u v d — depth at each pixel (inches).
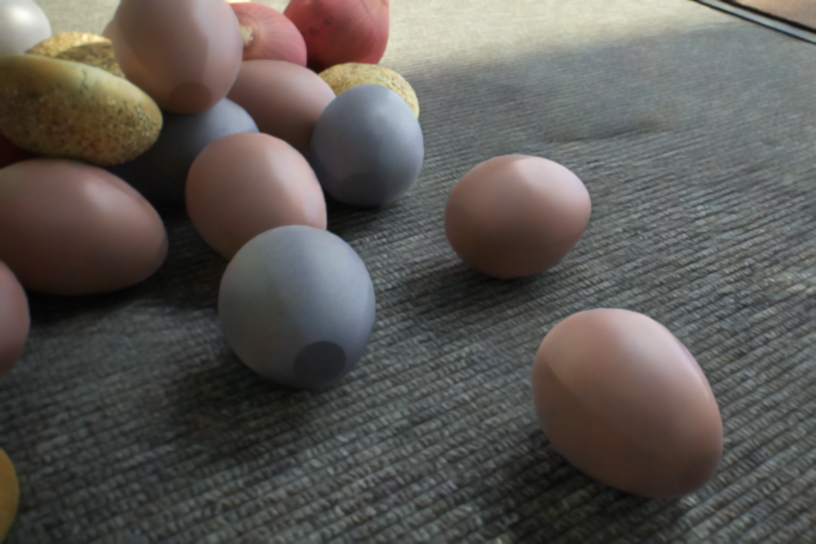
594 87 27.04
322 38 23.36
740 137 24.75
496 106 25.11
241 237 15.92
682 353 12.64
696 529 12.64
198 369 14.59
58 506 12.00
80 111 15.10
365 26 23.69
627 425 11.89
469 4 33.18
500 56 28.65
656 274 18.31
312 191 16.57
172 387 14.18
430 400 14.45
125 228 15.35
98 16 28.53
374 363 15.11
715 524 12.75
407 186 19.02
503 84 26.59
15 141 15.95
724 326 16.94
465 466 13.28
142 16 16.52
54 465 12.60
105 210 15.19
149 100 16.03
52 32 26.97
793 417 14.88
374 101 18.72
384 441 13.57
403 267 17.70
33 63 14.98
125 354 14.75
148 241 15.66
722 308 17.46
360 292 13.75
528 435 13.96
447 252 18.32
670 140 24.16
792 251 19.60
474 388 14.79
